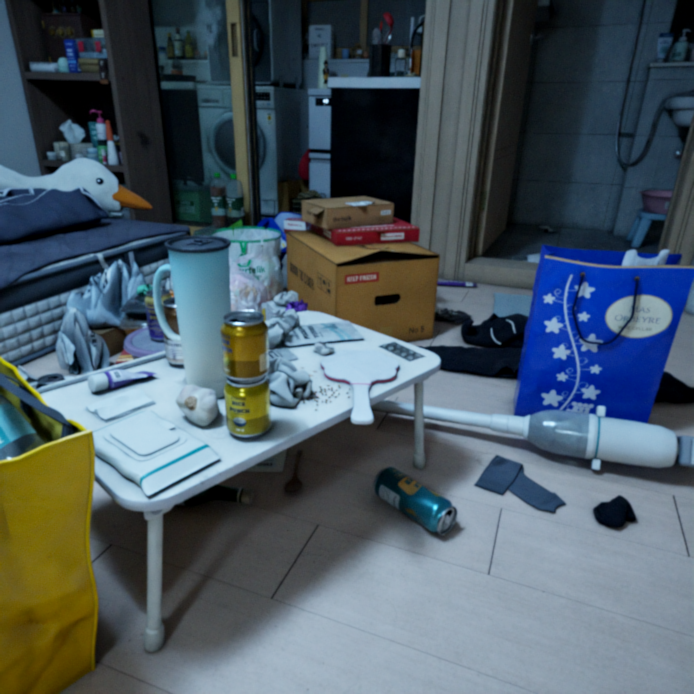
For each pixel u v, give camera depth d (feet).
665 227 7.537
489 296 7.812
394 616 2.822
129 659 2.587
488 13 7.143
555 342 4.324
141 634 2.706
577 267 4.100
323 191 12.814
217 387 3.004
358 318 5.807
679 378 5.471
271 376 3.035
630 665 2.618
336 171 9.993
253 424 2.615
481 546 3.288
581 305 4.180
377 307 5.847
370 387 3.205
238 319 2.505
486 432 4.462
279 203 12.920
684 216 7.159
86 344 5.297
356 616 2.817
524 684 2.513
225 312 2.881
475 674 2.549
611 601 2.949
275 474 3.889
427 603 2.901
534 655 2.646
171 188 10.331
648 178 11.407
